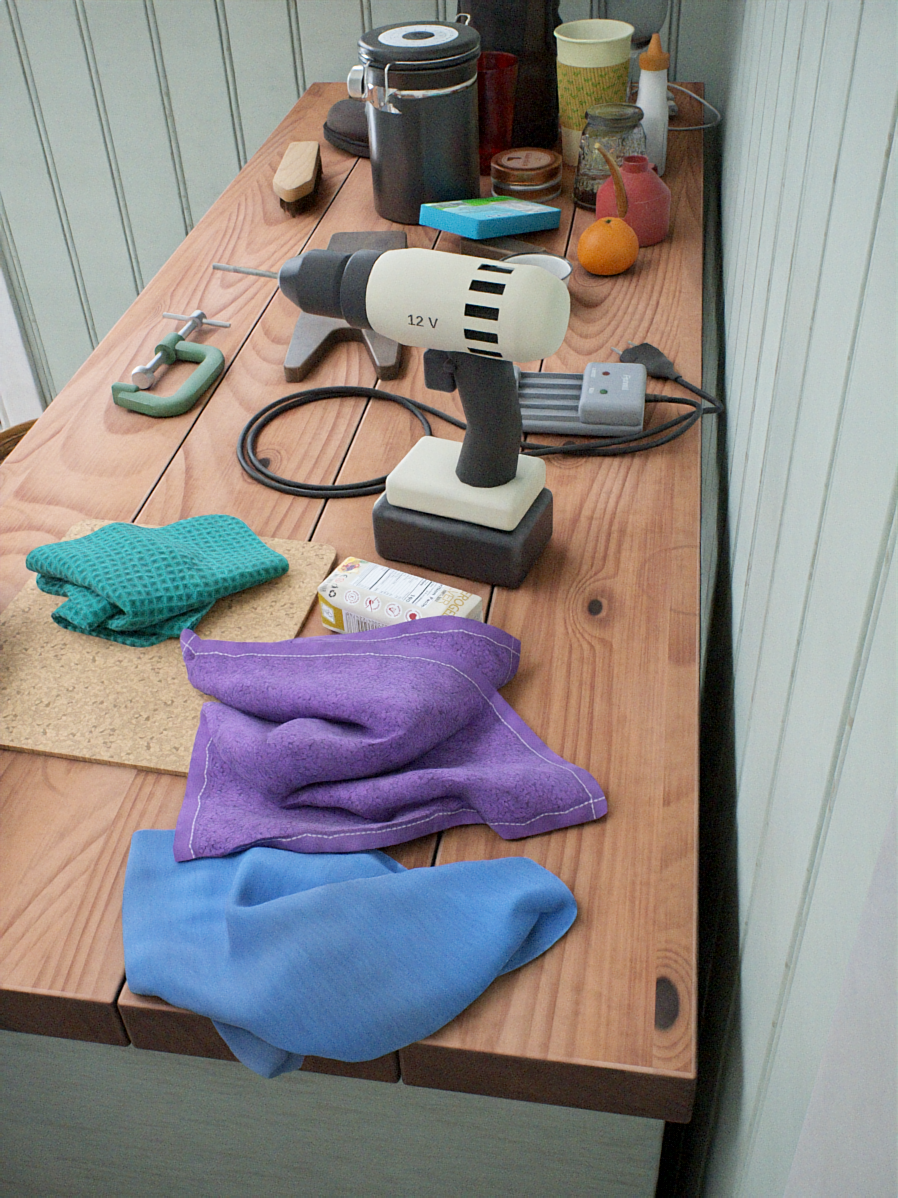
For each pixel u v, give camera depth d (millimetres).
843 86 478
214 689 740
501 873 630
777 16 811
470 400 773
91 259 2066
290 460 979
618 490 923
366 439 998
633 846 658
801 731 467
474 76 1279
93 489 960
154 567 810
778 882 502
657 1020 576
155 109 1884
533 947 609
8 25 1840
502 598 829
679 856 651
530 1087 581
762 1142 493
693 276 1207
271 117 1860
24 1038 678
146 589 793
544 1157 663
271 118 1861
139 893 633
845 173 454
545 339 720
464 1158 679
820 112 547
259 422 1018
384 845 651
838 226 463
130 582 794
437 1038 575
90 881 658
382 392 1039
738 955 644
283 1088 664
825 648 423
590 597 825
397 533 844
